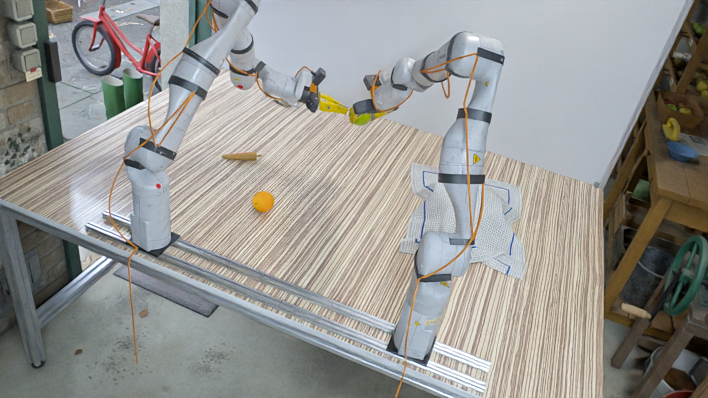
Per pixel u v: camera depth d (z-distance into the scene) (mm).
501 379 1360
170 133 1335
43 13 1814
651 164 2577
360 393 2213
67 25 4803
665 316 2581
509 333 1493
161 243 1501
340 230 1742
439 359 1381
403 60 1449
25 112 1911
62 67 4132
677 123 2549
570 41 2025
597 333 1546
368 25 2265
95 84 3984
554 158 2257
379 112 1616
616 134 2125
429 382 1343
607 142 2152
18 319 1930
